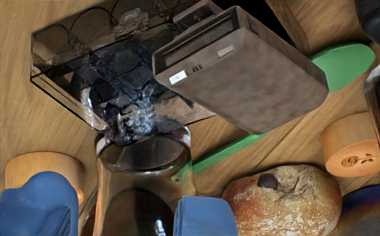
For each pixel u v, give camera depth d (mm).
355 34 429
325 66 451
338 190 579
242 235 571
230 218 250
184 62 331
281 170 563
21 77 429
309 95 358
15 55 409
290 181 562
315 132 531
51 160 509
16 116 467
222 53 320
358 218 620
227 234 243
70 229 251
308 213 553
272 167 575
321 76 366
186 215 242
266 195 557
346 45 419
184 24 349
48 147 507
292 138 535
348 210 631
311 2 398
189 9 340
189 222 238
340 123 515
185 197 251
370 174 610
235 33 316
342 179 611
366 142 502
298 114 371
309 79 353
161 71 340
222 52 320
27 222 231
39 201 240
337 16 411
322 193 559
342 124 514
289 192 559
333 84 460
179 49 342
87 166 539
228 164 562
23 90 441
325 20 414
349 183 621
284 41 345
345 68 452
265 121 374
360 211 621
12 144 498
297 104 362
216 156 528
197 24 334
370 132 504
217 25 331
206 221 241
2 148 501
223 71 329
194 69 329
